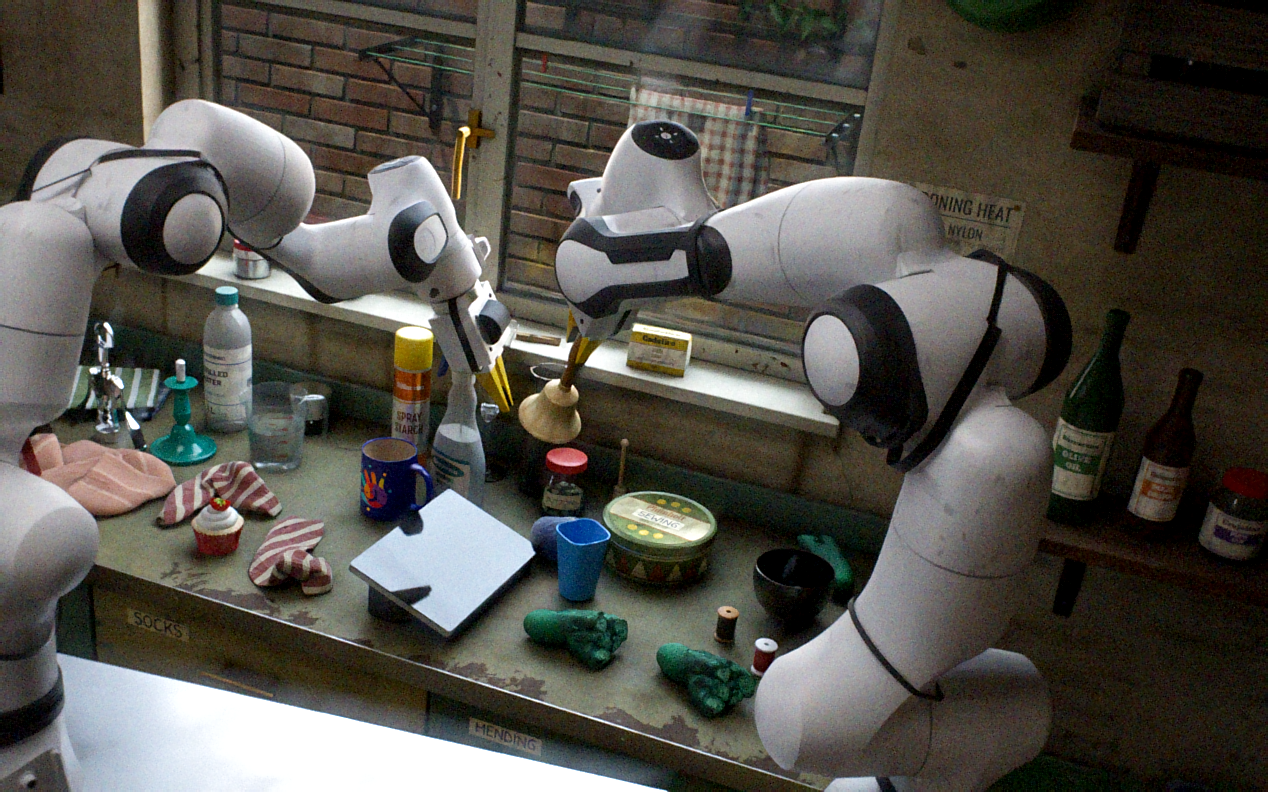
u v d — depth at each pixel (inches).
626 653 70.18
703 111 130.02
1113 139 60.90
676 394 82.39
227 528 74.25
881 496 81.54
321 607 71.17
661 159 52.82
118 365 95.49
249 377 87.34
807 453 82.16
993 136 71.70
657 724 65.15
